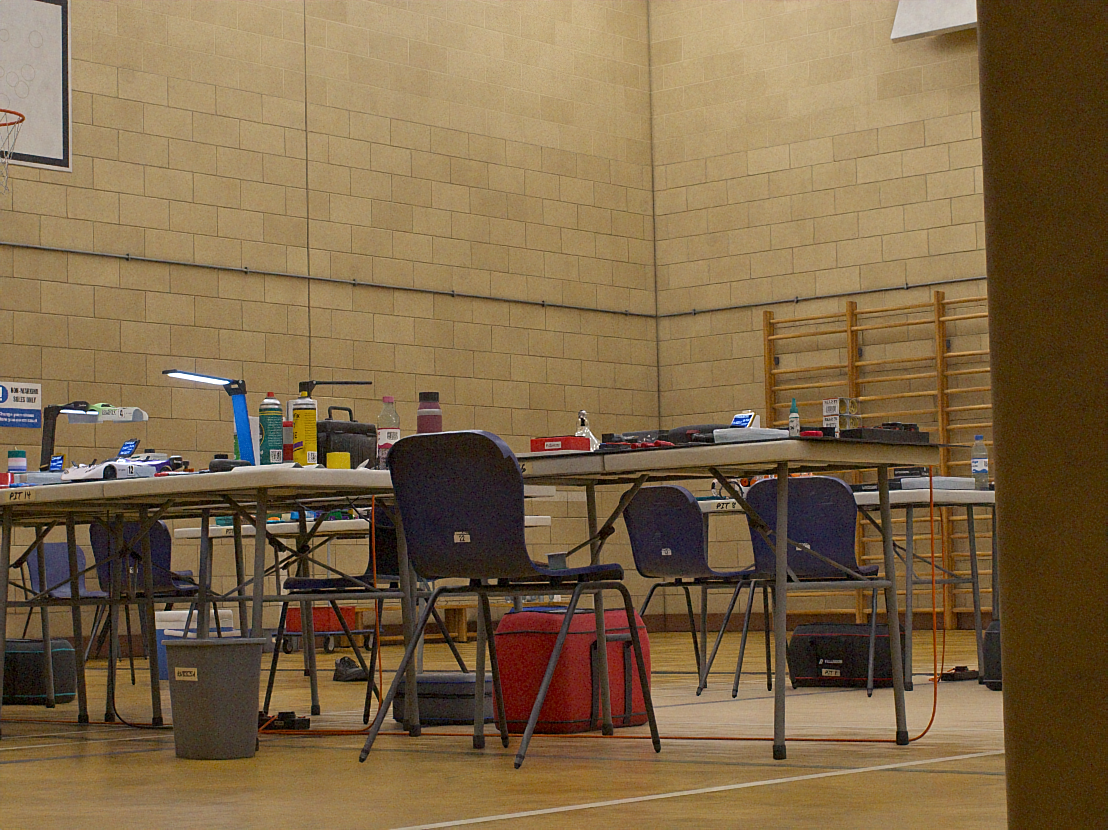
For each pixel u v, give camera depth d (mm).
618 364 20643
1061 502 356
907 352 19333
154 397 16739
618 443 5947
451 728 7049
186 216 17074
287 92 17905
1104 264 353
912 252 19341
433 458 5700
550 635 6658
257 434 7482
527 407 19708
